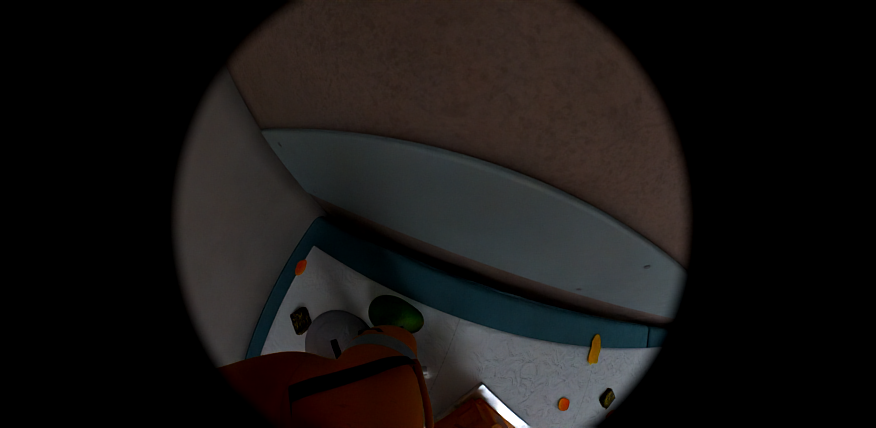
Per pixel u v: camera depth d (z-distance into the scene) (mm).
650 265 89
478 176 123
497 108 84
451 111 98
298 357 65
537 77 58
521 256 201
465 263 346
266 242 294
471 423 125
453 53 65
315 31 57
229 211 185
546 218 127
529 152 99
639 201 70
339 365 73
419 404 65
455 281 318
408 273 325
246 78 95
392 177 169
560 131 76
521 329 262
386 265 332
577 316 262
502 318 277
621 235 93
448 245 265
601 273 150
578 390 164
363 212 296
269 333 224
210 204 139
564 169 94
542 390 186
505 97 76
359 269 325
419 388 84
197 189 106
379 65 81
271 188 277
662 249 75
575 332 242
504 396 192
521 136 92
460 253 274
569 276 192
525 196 119
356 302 289
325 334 184
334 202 322
